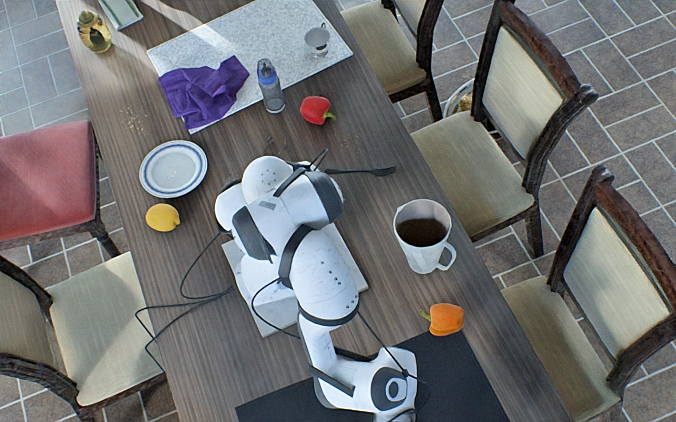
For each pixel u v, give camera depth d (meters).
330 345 1.640
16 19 3.888
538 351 2.252
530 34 2.278
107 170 2.389
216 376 2.016
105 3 2.747
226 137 2.403
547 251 2.934
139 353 2.382
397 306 2.059
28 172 2.784
